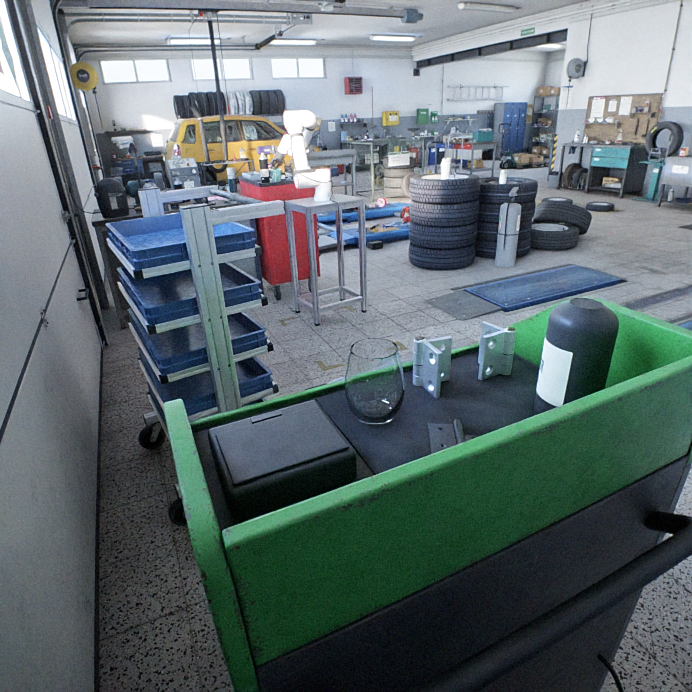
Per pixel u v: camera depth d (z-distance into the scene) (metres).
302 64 12.440
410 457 0.572
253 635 0.347
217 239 1.498
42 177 2.399
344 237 5.646
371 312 3.738
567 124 9.385
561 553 0.512
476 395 0.691
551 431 0.410
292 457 0.511
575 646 0.658
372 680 0.445
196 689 1.265
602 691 1.207
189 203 3.800
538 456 0.416
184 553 1.693
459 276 4.471
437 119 14.587
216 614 0.318
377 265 4.924
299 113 3.192
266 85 12.130
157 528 1.806
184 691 1.261
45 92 3.350
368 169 14.266
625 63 8.012
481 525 0.421
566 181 9.113
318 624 0.375
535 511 0.453
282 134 9.530
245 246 1.549
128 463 2.171
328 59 12.523
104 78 10.709
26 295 1.558
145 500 1.947
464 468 0.376
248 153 9.336
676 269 4.408
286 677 0.383
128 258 1.549
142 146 11.470
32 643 0.916
